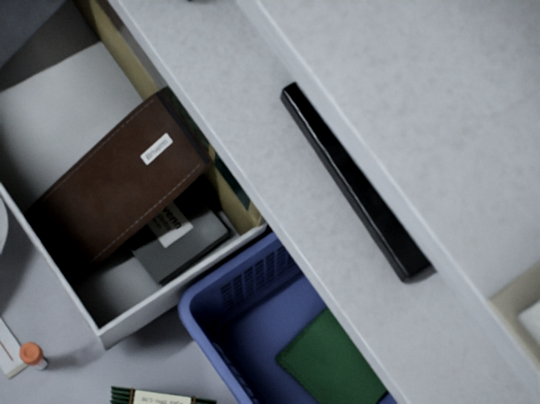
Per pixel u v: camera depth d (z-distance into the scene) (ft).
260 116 1.651
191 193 2.920
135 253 2.863
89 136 2.993
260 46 1.684
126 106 3.026
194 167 2.679
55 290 3.011
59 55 3.054
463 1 1.146
